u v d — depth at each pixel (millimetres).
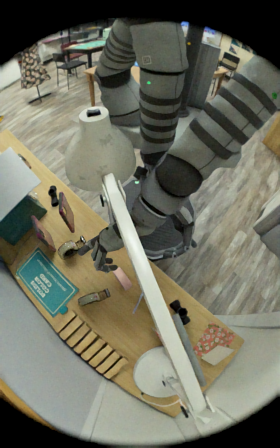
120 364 479
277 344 385
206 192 1792
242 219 1710
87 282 603
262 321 547
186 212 471
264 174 1977
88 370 457
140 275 230
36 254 618
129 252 242
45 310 556
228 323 790
